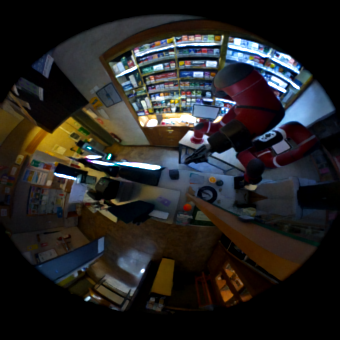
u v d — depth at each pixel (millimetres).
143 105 870
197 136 778
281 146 200
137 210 346
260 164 175
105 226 1220
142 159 2037
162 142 1877
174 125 1228
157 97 714
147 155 2073
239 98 65
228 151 764
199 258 586
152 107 887
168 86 528
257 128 79
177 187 608
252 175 216
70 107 383
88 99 550
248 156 238
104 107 817
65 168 519
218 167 1450
